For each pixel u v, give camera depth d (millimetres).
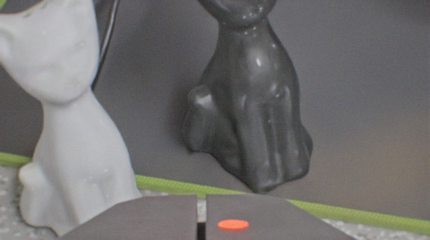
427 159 496
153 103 533
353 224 478
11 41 410
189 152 508
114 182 449
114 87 543
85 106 434
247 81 456
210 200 233
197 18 577
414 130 510
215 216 222
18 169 513
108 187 450
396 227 473
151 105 532
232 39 452
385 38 557
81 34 411
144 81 545
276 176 485
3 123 530
